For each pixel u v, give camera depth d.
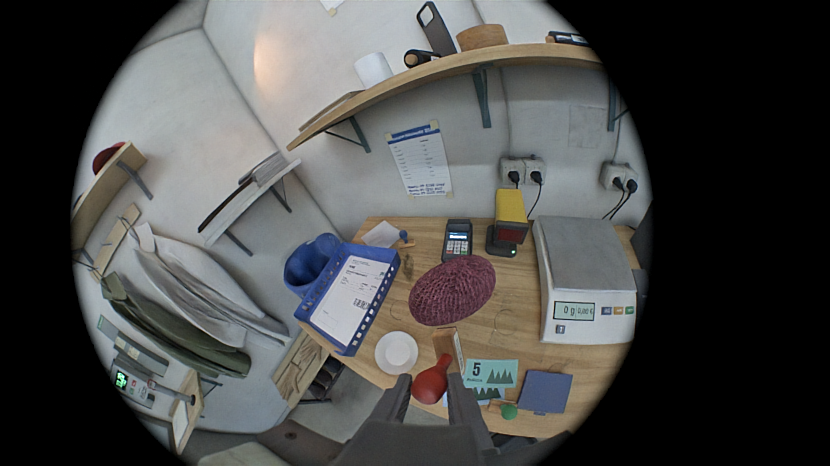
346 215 1.018
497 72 0.190
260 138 0.736
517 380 0.143
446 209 0.604
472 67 0.149
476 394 0.171
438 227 0.551
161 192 0.367
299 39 0.296
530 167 0.268
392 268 0.513
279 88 0.494
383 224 0.695
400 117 0.426
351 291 0.519
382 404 0.063
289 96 0.515
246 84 0.514
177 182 0.427
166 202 0.394
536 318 0.201
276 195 0.857
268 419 0.646
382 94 0.228
